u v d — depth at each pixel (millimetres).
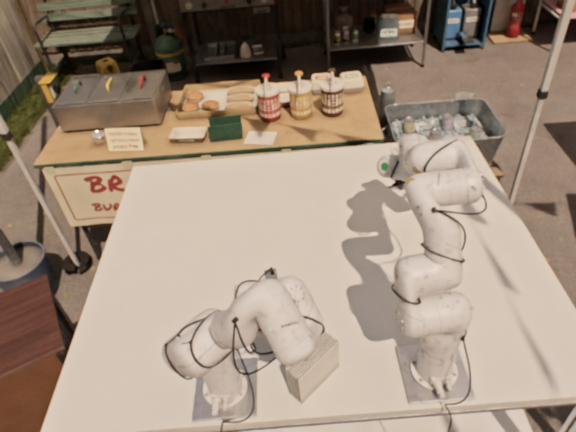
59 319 1680
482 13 4781
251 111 2651
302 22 5138
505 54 4706
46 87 2714
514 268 1590
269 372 1377
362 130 2454
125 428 1288
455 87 4294
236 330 926
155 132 2608
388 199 1903
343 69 4751
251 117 2646
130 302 1614
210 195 2016
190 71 5009
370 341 1426
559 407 2090
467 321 1117
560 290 1508
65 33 4876
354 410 1273
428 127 2832
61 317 1731
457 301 1116
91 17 4821
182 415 1302
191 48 4499
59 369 1506
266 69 4895
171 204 1992
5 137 2335
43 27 5131
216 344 1014
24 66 4843
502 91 4173
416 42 4474
